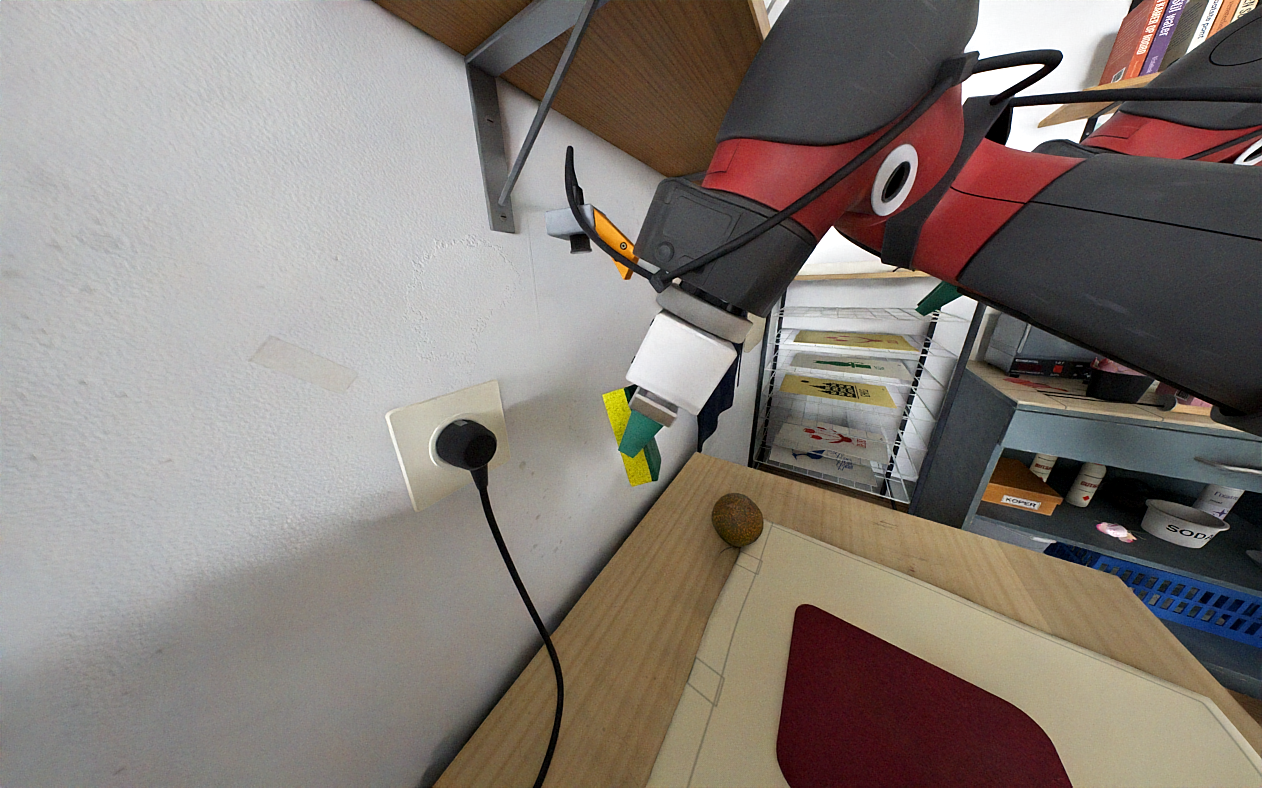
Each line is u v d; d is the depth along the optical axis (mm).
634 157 373
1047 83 1030
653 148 350
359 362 181
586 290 340
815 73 132
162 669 138
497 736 266
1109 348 160
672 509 525
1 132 97
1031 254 170
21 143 99
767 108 144
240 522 151
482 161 220
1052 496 991
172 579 137
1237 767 237
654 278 186
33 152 101
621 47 198
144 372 124
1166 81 260
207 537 143
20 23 97
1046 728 260
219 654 152
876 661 306
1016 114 1080
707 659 315
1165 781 232
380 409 194
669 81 233
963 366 982
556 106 261
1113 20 937
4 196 98
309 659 183
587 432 382
